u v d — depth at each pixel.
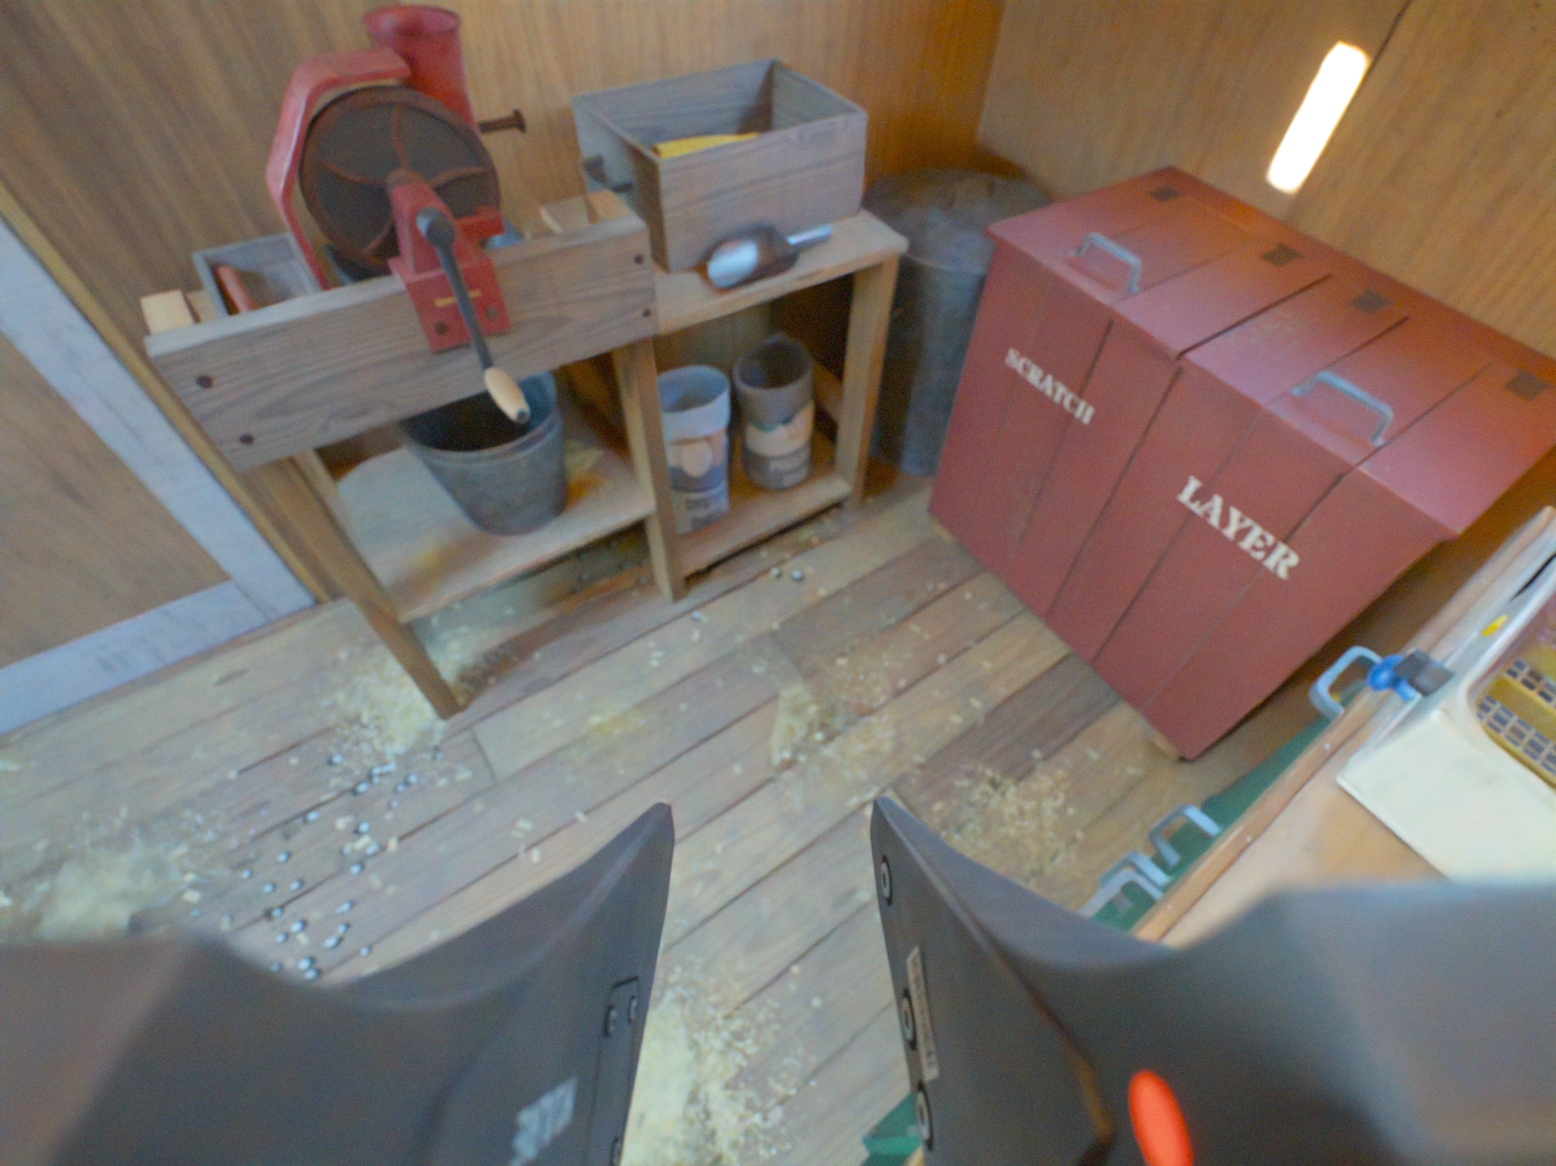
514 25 1.088
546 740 1.413
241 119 0.975
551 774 1.373
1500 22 1.021
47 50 0.838
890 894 0.123
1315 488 1.006
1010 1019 0.068
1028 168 1.727
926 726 1.498
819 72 1.436
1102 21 1.448
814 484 1.770
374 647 1.505
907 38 1.505
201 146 0.969
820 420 2.050
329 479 1.333
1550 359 1.126
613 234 0.934
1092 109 1.542
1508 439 0.992
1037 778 1.449
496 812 1.323
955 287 1.496
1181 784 1.465
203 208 1.011
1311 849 0.490
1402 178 1.181
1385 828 0.504
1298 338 1.104
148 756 1.333
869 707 1.514
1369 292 1.202
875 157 1.656
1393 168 1.185
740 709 1.487
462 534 1.301
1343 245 1.286
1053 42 1.546
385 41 0.759
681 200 1.102
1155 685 1.423
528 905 0.086
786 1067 1.124
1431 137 1.131
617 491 1.394
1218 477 1.119
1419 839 0.480
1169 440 1.159
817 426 2.035
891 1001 1.191
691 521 1.609
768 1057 1.130
